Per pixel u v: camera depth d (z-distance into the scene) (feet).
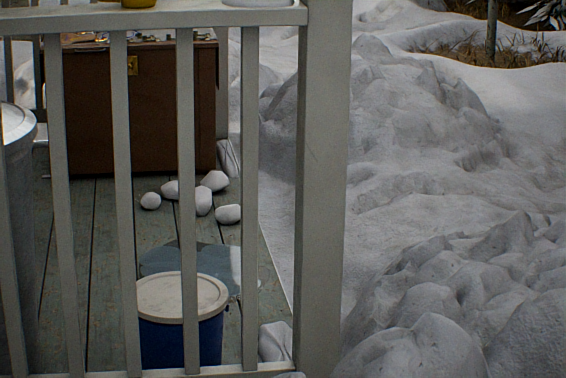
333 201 6.084
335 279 6.284
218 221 10.312
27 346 6.977
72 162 11.431
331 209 6.102
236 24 5.541
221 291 7.172
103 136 11.388
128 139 5.802
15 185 6.461
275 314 8.406
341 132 5.930
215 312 6.918
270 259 9.502
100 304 8.494
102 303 8.514
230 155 12.264
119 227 5.992
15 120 6.579
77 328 6.188
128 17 5.413
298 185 6.184
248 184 6.042
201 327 6.902
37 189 11.235
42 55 11.387
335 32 5.698
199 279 7.387
